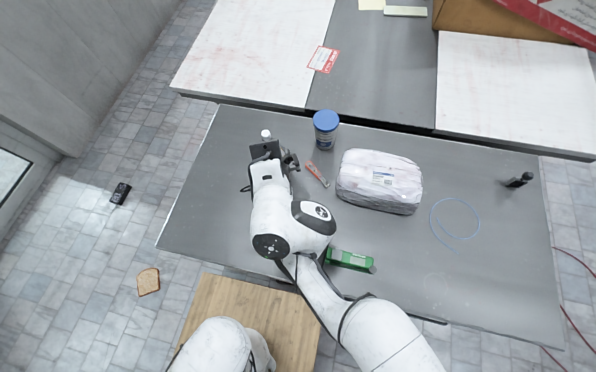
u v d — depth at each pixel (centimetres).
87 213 180.4
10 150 169.2
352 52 114.6
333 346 141.7
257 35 121.9
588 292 147.0
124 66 223.4
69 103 185.9
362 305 43.1
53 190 189.0
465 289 73.9
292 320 74.5
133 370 141.2
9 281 163.7
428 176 88.7
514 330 69.3
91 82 198.3
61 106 181.2
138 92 224.8
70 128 189.9
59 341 148.6
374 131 97.1
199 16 263.9
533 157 89.8
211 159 95.2
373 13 124.7
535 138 92.9
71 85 184.9
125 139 204.9
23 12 151.7
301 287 53.9
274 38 120.6
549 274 74.5
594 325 140.4
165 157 196.4
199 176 92.5
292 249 48.0
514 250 77.6
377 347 37.5
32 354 146.5
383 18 122.9
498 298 72.6
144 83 228.9
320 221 50.8
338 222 83.5
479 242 79.0
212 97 111.1
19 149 173.7
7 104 152.7
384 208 81.6
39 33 161.1
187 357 39.4
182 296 155.5
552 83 102.7
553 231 161.6
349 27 121.4
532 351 136.9
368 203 81.0
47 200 185.9
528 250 77.4
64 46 175.8
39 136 171.9
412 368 35.3
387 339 37.6
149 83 228.6
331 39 118.6
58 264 166.7
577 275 150.8
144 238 171.2
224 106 105.2
